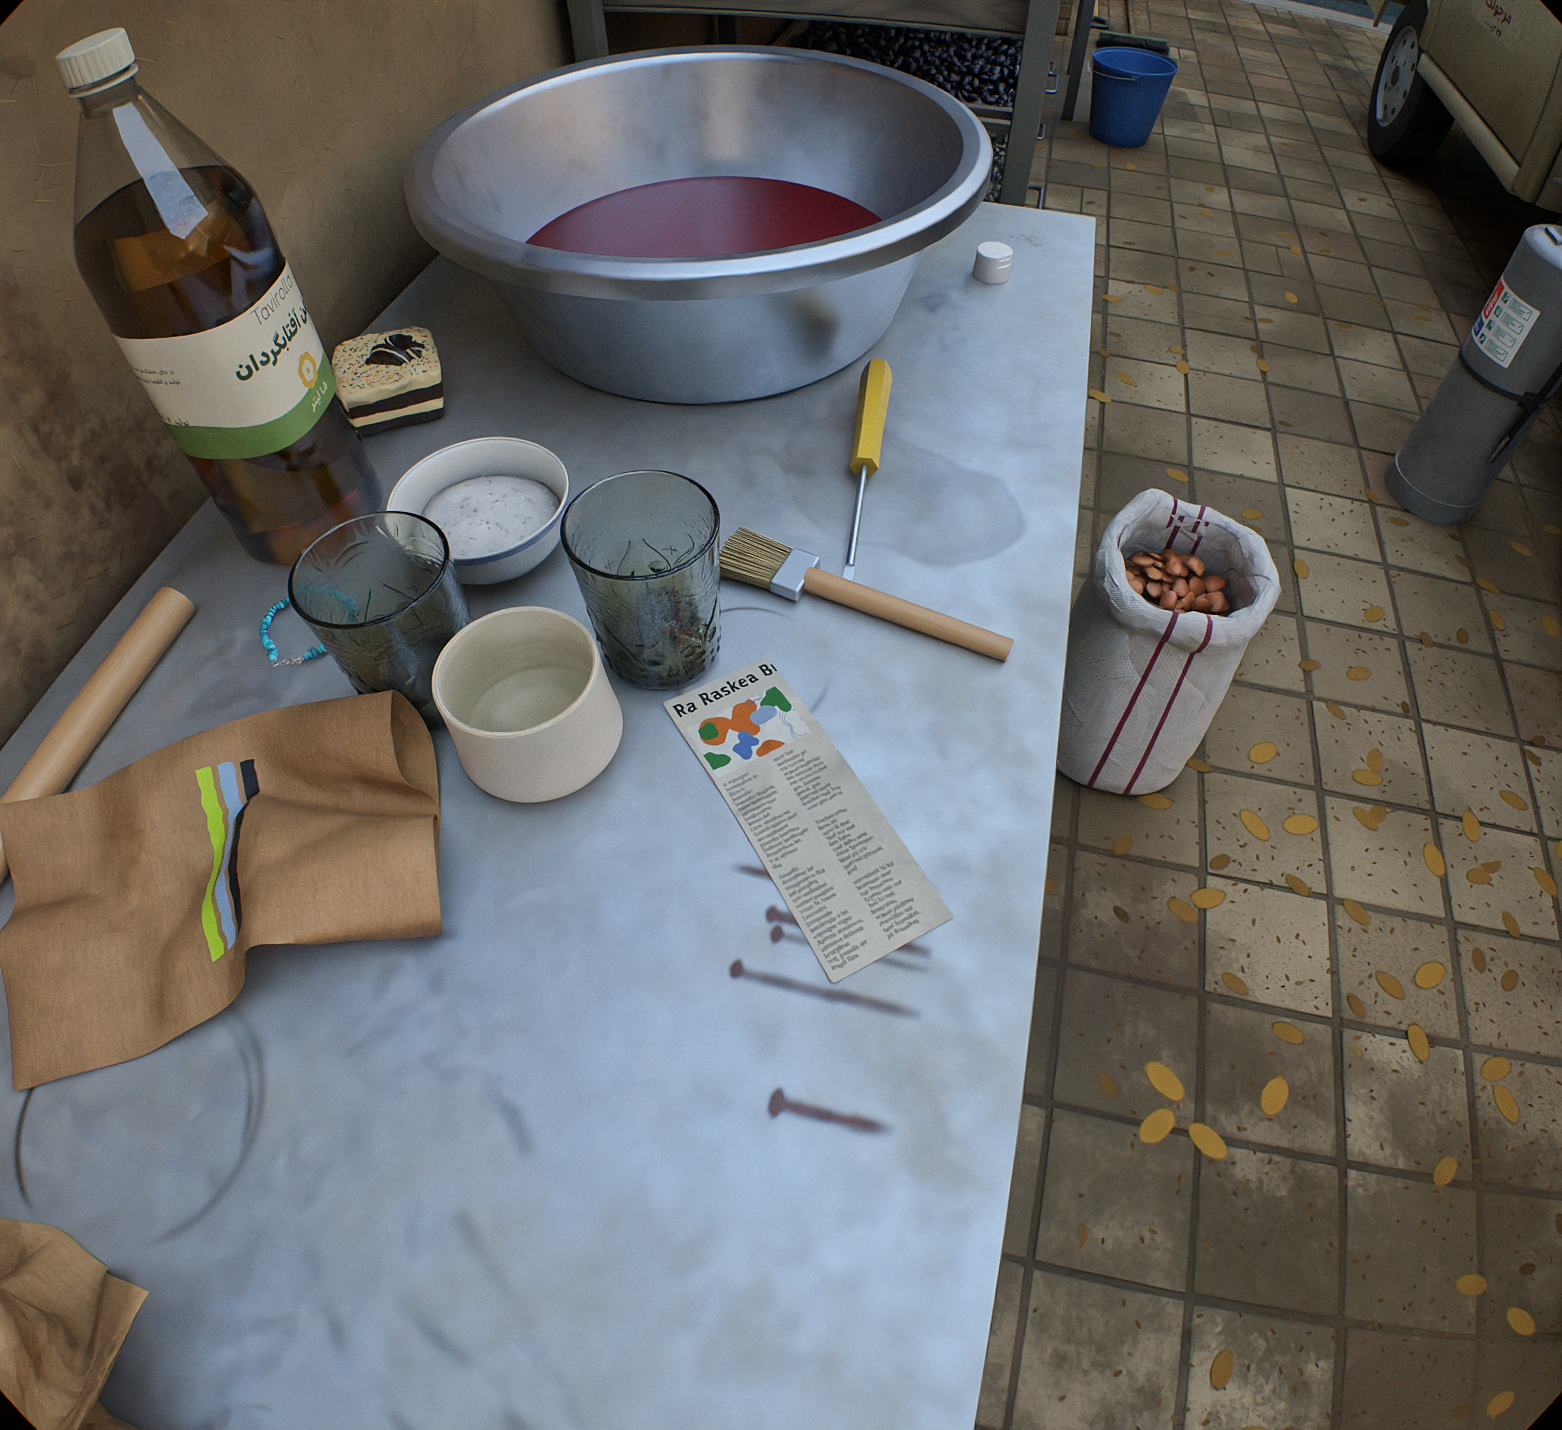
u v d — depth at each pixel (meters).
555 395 0.667
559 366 0.667
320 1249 0.337
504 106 0.699
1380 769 1.440
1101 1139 1.119
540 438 0.637
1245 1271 1.017
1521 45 1.826
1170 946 1.270
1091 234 0.816
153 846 0.430
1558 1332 0.924
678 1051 0.386
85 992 0.387
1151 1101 1.144
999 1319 1.000
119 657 0.491
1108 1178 1.090
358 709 0.443
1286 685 1.547
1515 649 1.594
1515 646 1.597
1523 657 1.583
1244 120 3.138
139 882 0.426
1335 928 1.283
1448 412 1.655
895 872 0.434
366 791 0.457
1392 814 1.390
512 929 0.420
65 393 0.486
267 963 0.409
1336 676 1.559
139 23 0.452
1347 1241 1.028
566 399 0.664
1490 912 1.283
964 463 0.615
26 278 0.440
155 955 0.408
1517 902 1.291
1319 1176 1.079
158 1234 0.336
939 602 0.539
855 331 0.639
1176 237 2.529
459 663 0.445
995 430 0.637
